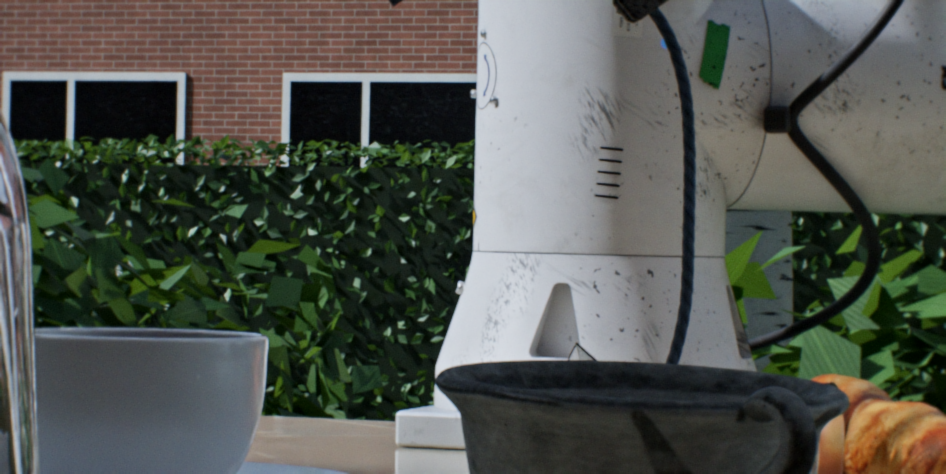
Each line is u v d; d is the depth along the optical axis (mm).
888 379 2693
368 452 1205
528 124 1237
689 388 820
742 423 724
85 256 2986
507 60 1246
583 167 1226
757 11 1252
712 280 1249
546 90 1232
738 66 1240
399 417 1236
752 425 726
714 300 1245
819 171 1259
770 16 1252
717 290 1250
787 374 2647
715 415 719
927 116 1267
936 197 1298
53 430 858
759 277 2814
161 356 850
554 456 733
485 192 1260
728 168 1256
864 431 1071
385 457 1180
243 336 911
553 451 733
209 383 858
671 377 823
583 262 1225
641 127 1227
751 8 1252
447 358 1260
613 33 1225
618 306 1219
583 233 1226
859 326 2560
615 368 825
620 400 720
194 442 859
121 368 849
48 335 857
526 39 1238
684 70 920
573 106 1227
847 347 2541
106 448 853
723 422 721
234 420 868
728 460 730
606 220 1225
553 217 1230
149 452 854
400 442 1236
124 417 850
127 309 2698
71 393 853
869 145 1265
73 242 2884
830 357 2550
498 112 1251
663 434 723
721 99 1239
